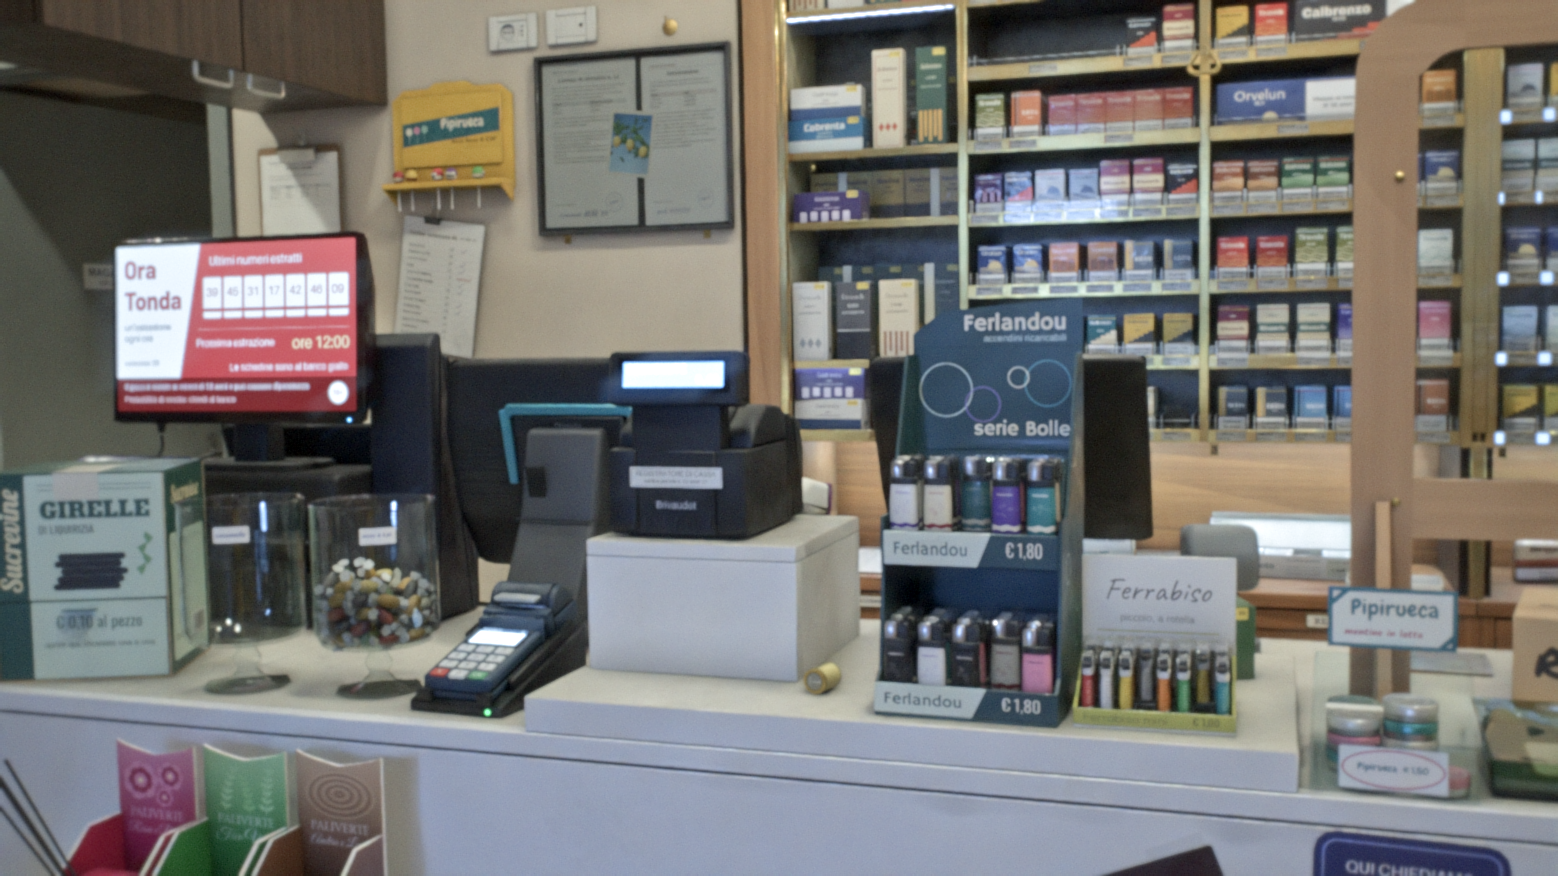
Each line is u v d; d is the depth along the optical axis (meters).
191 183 4.621
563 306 3.271
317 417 1.921
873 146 3.111
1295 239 2.915
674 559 1.481
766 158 3.073
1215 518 3.170
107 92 4.203
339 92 3.196
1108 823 1.240
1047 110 3.046
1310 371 3.011
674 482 1.494
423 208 3.366
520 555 1.805
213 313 1.971
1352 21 2.746
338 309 1.908
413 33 3.341
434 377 1.925
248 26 2.913
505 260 3.309
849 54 3.291
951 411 1.428
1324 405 2.810
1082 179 2.945
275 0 2.991
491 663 1.500
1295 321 3.013
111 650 1.659
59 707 1.597
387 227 3.400
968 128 2.994
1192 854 1.218
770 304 3.094
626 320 3.224
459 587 1.987
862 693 1.401
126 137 4.371
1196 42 3.035
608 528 1.834
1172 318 2.909
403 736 1.458
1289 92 2.791
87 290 4.240
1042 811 1.258
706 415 1.481
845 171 3.314
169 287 1.993
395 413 1.935
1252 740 1.223
